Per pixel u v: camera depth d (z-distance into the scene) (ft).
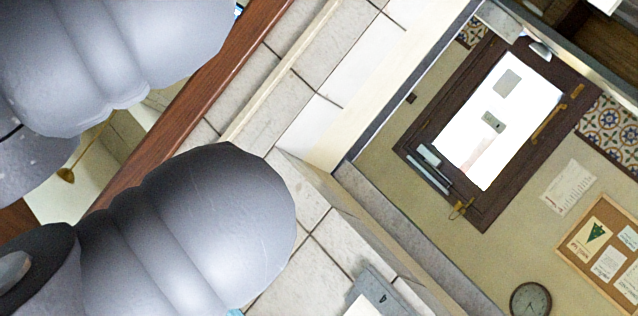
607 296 22.543
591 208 23.332
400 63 5.306
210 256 0.276
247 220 0.279
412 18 5.157
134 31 0.263
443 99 26.336
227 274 0.279
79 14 0.260
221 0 0.275
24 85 0.260
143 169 5.476
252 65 5.333
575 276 23.129
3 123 0.262
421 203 25.800
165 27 0.266
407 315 4.374
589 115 24.087
